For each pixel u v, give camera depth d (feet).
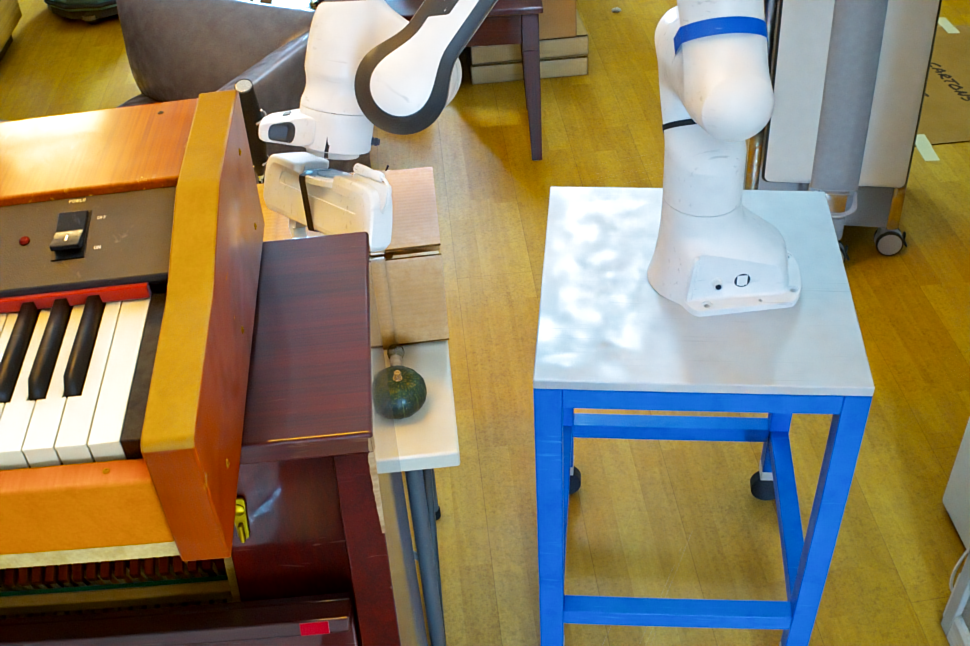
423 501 4.694
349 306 3.213
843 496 5.058
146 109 3.194
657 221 5.637
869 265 9.120
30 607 3.298
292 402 2.910
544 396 4.819
